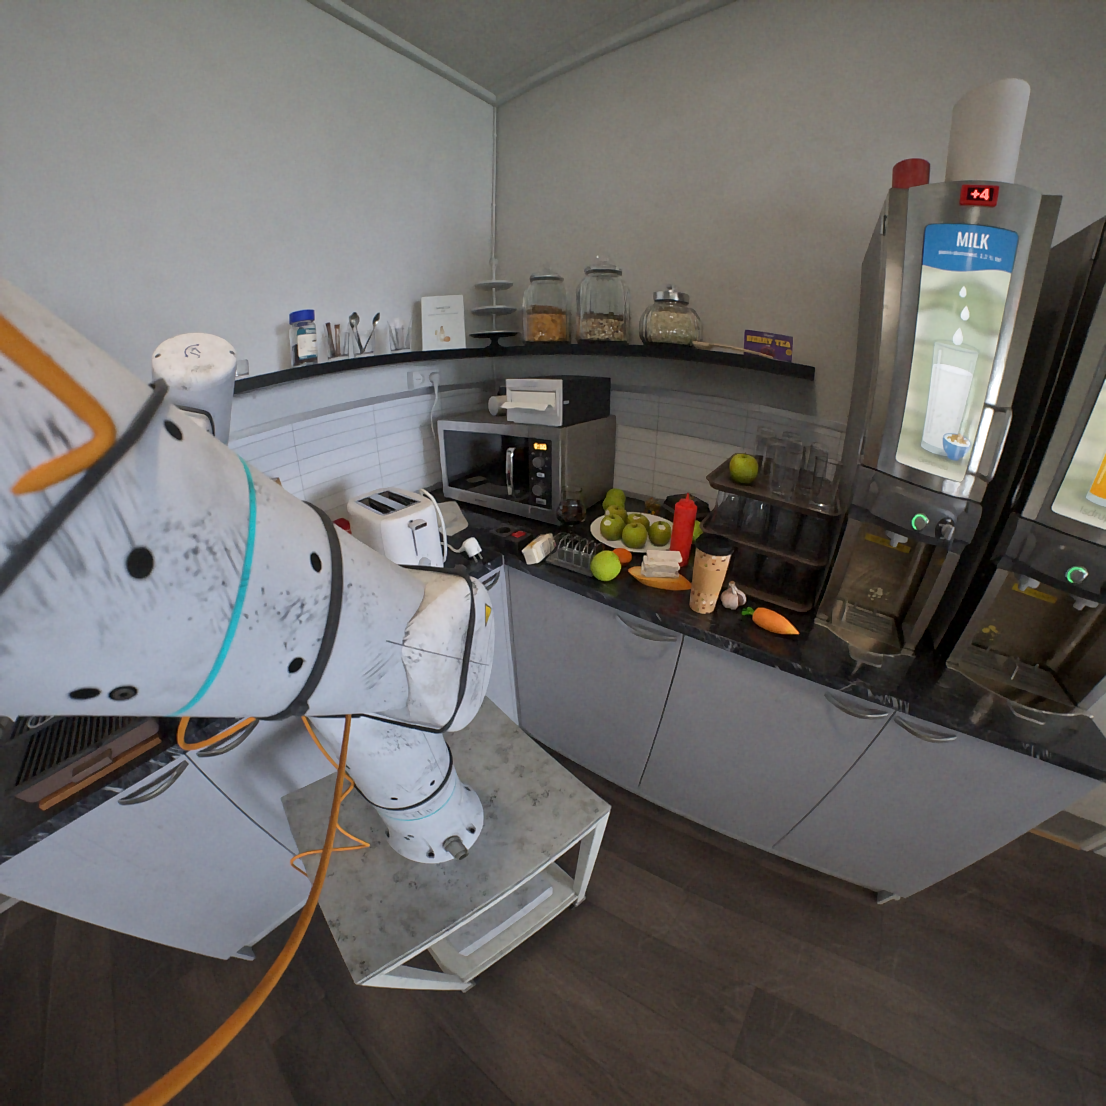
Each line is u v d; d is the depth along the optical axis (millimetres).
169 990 409
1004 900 519
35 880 204
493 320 1332
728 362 854
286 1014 456
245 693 98
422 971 385
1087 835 516
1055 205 182
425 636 208
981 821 421
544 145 967
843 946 590
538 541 989
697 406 1140
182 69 312
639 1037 493
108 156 305
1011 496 391
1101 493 248
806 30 394
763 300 871
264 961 554
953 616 535
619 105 757
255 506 99
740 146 659
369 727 299
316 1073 364
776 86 511
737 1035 462
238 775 521
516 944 630
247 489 98
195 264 551
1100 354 212
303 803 444
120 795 323
